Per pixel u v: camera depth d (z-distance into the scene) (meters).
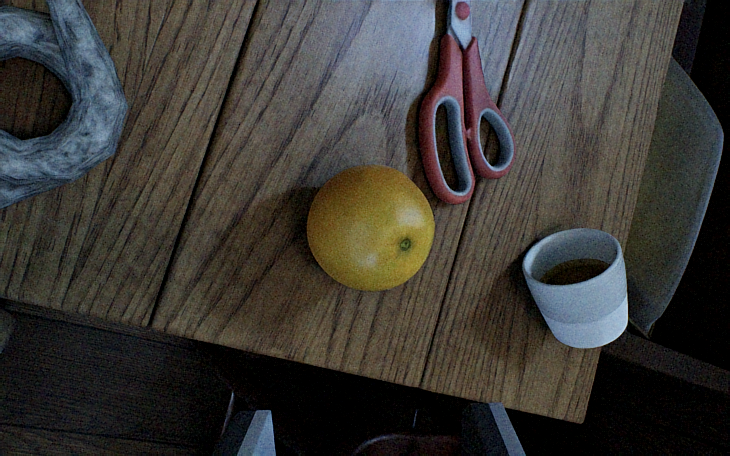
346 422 1.232
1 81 0.246
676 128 0.770
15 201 0.242
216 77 0.295
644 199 0.746
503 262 0.412
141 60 0.276
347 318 0.345
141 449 1.009
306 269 0.329
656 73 0.499
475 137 0.376
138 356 0.998
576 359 0.461
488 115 0.386
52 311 0.924
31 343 0.911
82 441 0.958
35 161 0.229
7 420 0.899
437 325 0.385
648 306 0.822
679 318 0.947
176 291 0.290
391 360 0.364
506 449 0.113
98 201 0.269
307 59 0.322
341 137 0.336
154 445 1.021
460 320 0.393
